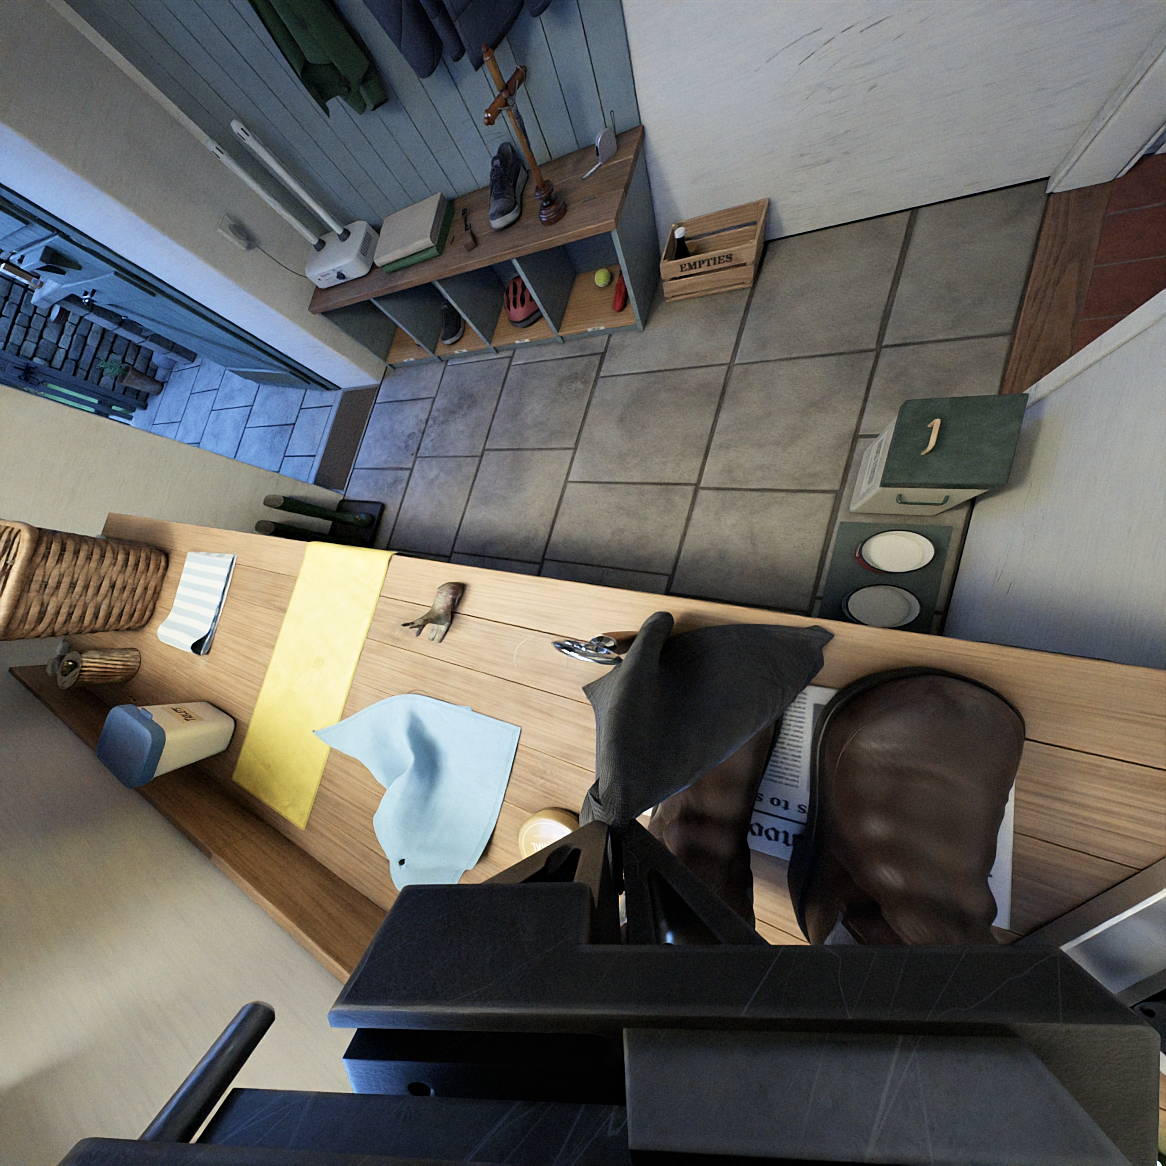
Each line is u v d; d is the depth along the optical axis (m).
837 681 0.310
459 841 0.405
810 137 1.020
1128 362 0.644
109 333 3.216
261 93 1.114
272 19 0.866
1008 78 0.861
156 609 0.825
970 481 0.767
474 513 1.655
